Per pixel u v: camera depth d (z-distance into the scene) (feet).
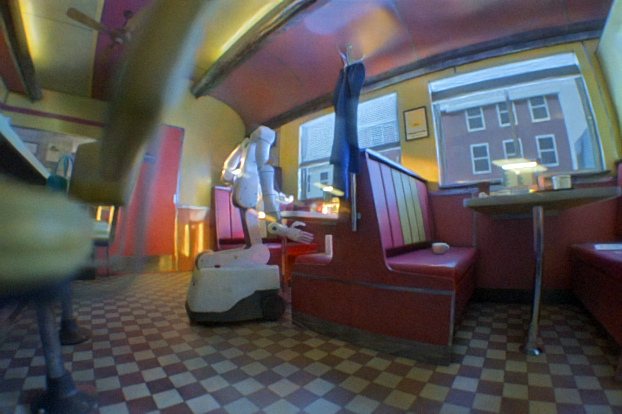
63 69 7.221
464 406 2.036
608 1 3.114
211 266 4.781
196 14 0.541
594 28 3.593
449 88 6.615
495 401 1.981
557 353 2.523
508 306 4.989
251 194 5.572
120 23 6.074
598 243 3.725
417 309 3.376
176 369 2.731
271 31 7.112
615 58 2.945
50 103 8.312
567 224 4.460
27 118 7.346
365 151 4.168
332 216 6.460
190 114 10.773
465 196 6.235
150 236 9.073
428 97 7.032
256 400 2.354
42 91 7.840
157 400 1.990
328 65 8.954
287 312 5.749
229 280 4.670
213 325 4.563
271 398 2.423
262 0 6.542
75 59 6.953
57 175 2.661
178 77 0.554
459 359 3.096
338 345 3.974
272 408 2.235
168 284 7.554
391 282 3.688
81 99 9.761
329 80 9.408
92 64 7.658
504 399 1.968
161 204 9.566
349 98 4.274
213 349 3.528
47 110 8.221
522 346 2.987
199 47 8.478
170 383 2.378
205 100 11.404
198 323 4.562
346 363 3.336
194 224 10.806
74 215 0.440
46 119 8.231
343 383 2.797
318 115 9.954
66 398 1.345
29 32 4.472
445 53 6.551
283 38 7.928
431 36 6.632
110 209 3.621
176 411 1.898
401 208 4.983
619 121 3.479
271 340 4.114
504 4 4.881
